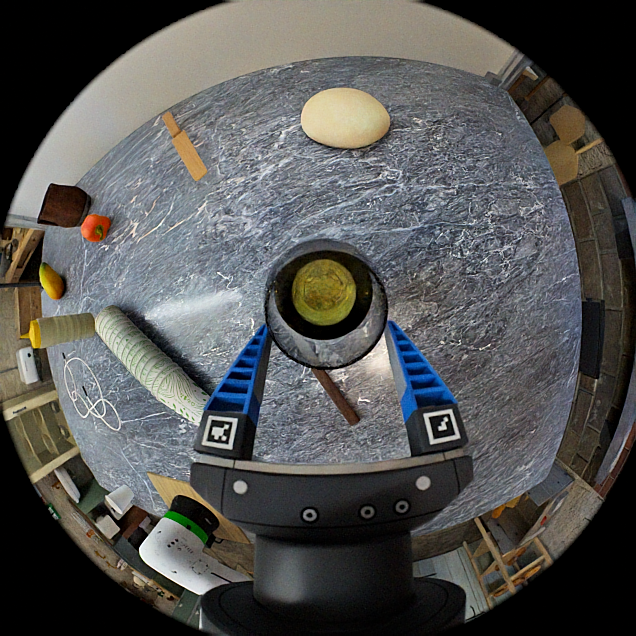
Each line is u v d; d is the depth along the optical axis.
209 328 0.376
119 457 0.449
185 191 0.354
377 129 0.284
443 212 0.331
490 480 0.376
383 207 0.338
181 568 0.210
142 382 0.320
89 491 1.082
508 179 0.309
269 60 0.282
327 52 0.277
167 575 0.179
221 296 0.369
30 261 0.921
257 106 0.326
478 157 0.310
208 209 0.355
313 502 0.066
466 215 0.328
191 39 0.133
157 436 0.416
